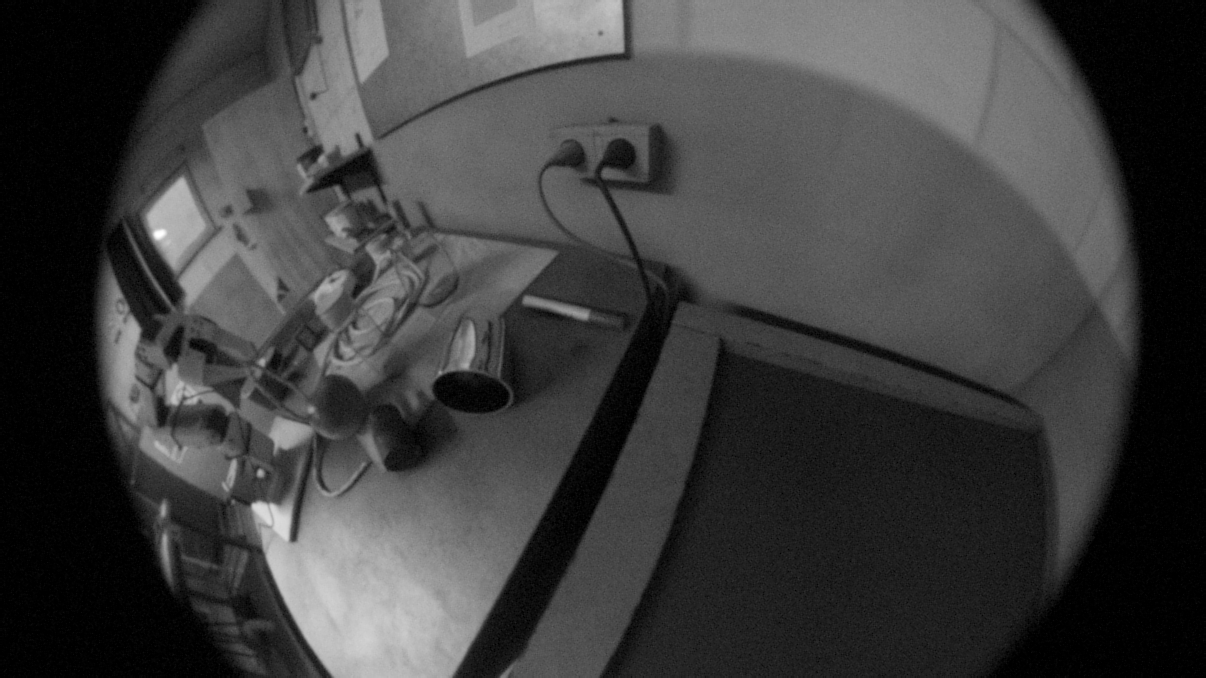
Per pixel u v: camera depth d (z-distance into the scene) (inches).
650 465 7.26
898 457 6.27
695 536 6.22
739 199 12.08
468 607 4.15
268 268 32.86
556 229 18.81
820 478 6.77
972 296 6.89
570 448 8.44
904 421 7.26
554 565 9.82
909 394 7.63
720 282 16.45
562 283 14.72
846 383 9.24
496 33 8.26
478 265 16.60
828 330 14.91
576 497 10.15
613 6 6.47
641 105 10.40
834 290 12.82
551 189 16.27
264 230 18.31
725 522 6.41
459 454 8.06
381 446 6.36
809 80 6.39
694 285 17.56
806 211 10.74
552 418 9.25
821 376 9.69
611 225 16.72
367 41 8.03
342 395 7.11
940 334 9.77
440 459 7.83
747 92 8.08
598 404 9.65
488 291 14.52
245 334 26.69
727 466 7.75
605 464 14.75
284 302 25.67
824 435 7.88
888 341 12.73
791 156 9.27
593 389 10.09
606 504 6.46
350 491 6.04
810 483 6.74
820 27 4.38
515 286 14.67
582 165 12.10
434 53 9.44
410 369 10.67
